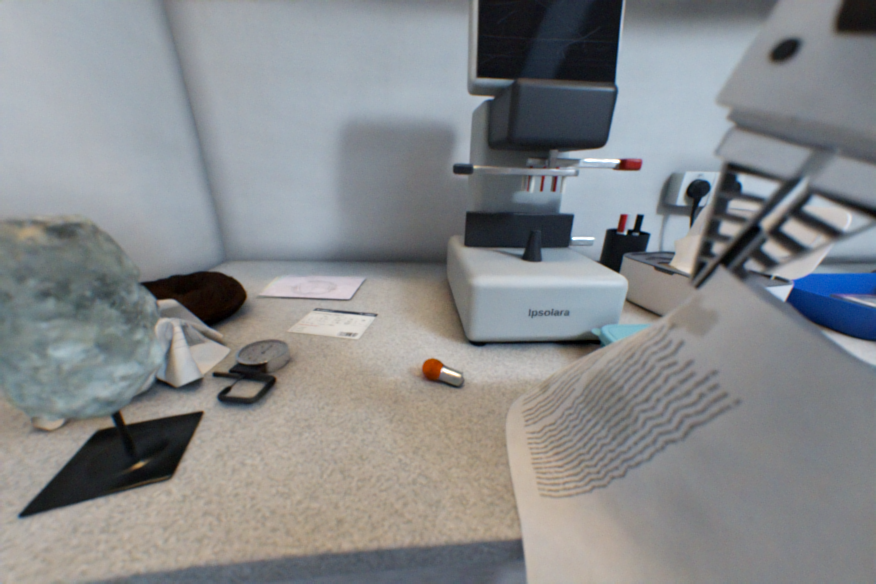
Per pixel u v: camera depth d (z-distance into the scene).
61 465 0.241
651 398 0.166
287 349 0.362
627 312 0.532
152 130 0.539
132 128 0.502
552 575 0.188
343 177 0.697
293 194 0.701
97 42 0.458
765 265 0.135
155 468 0.236
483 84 0.403
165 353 0.322
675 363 0.154
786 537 0.130
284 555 0.189
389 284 0.618
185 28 0.590
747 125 0.129
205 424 0.277
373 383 0.337
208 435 0.267
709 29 0.660
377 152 0.685
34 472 0.236
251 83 0.625
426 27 0.616
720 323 0.138
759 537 0.137
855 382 0.113
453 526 0.205
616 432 0.192
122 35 0.495
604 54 0.407
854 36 0.097
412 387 0.333
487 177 0.485
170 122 0.577
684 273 0.478
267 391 0.310
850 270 0.808
